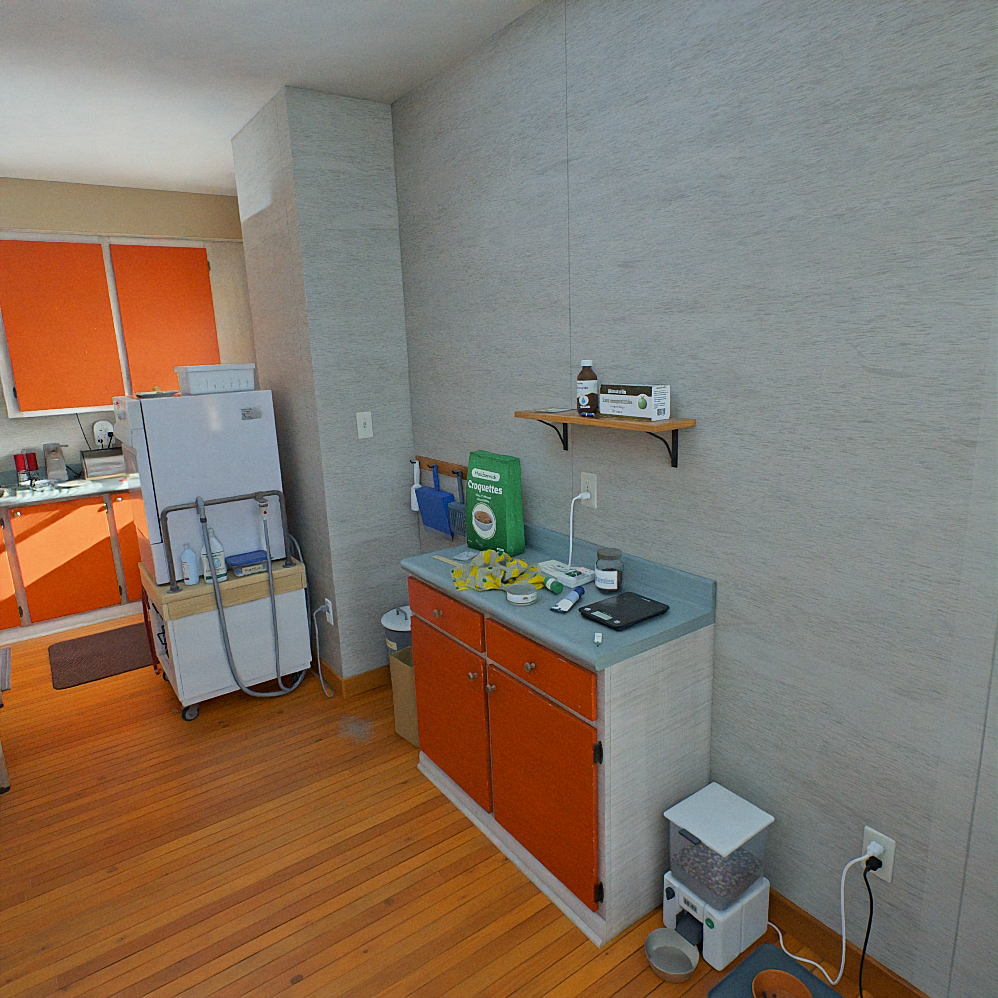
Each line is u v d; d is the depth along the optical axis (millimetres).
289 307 2914
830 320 1469
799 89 1444
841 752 1612
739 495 1731
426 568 2299
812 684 1647
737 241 1621
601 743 1683
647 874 1865
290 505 3349
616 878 1788
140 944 1866
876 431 1427
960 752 1393
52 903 2020
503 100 2234
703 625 1832
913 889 1521
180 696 2898
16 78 2410
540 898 1964
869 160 1354
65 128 2950
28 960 1832
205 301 4425
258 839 2250
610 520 2137
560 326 2183
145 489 2798
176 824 2339
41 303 3926
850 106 1367
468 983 1712
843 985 1665
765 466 1656
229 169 3717
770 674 1741
